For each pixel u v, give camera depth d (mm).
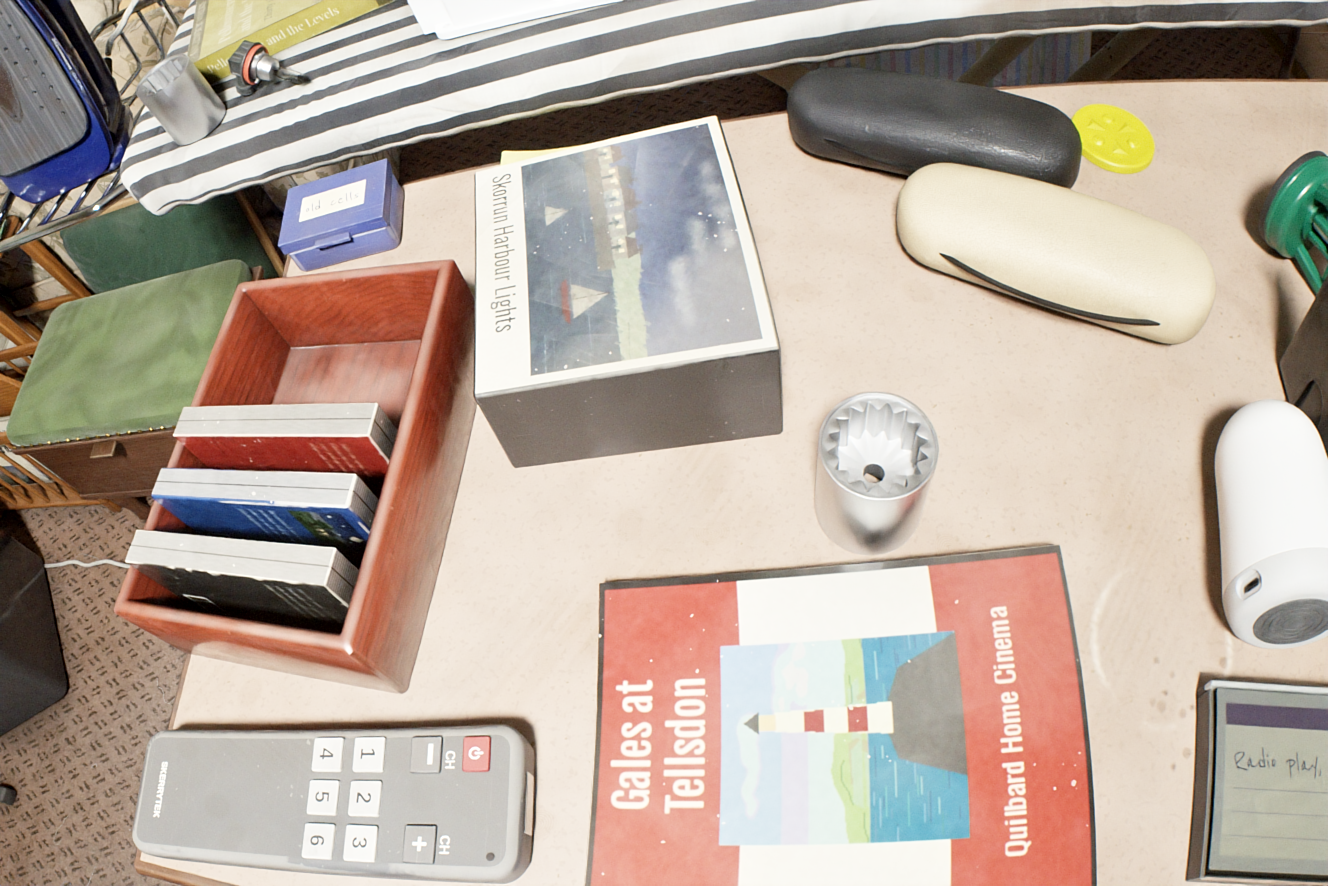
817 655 270
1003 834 204
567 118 1473
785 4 357
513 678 348
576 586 351
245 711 412
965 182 282
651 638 310
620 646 315
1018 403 267
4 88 647
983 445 271
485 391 346
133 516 1596
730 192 321
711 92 1312
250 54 542
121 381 1204
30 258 1785
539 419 353
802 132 356
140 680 1402
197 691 434
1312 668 149
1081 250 237
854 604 269
